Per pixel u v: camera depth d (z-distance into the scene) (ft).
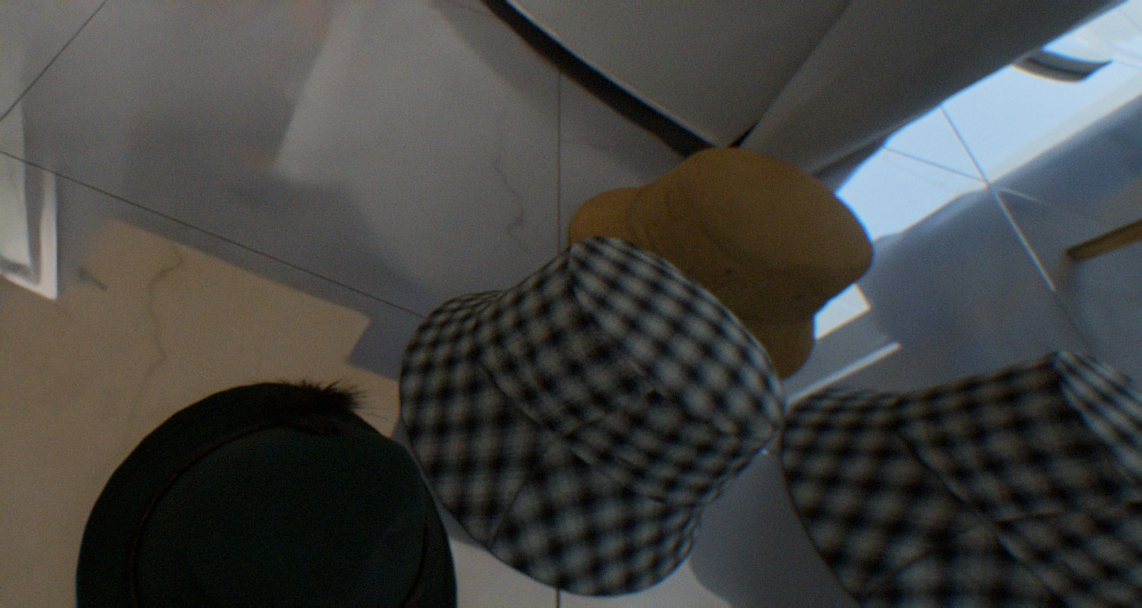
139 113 2.519
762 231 1.978
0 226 2.097
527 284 1.709
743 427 1.461
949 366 2.348
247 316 2.029
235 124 2.563
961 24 1.949
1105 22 4.583
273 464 1.340
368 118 2.710
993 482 1.632
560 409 1.581
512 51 3.191
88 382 1.819
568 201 2.582
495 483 1.700
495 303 1.815
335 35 3.045
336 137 2.607
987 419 1.676
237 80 2.733
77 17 2.831
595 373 1.493
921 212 2.890
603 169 2.738
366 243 2.287
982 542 1.657
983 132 3.398
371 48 3.024
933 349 2.388
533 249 2.392
